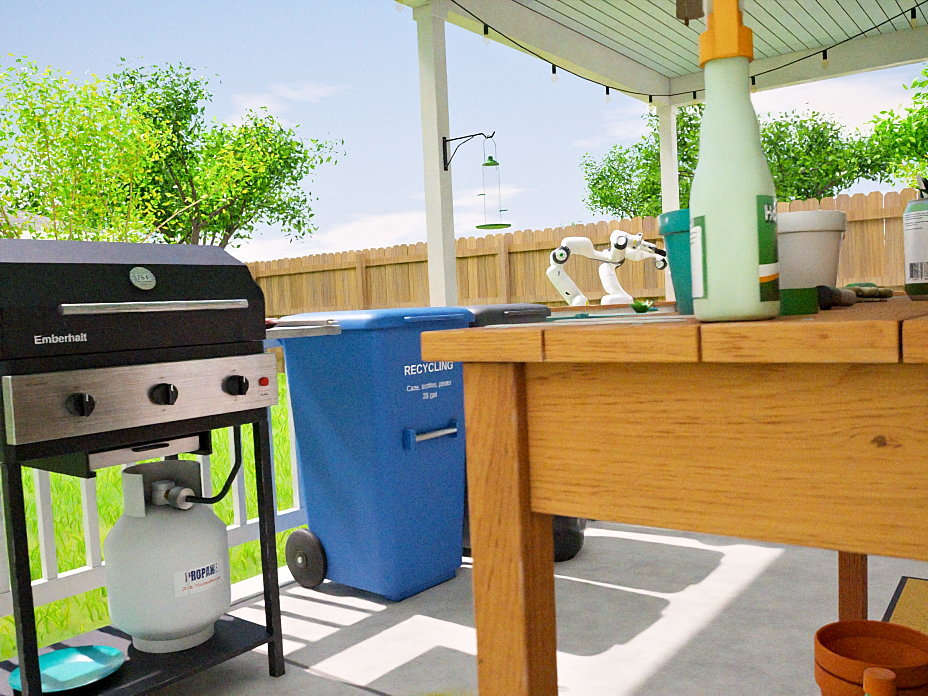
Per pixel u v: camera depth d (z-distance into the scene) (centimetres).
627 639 217.4
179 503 194.2
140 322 173.3
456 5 365.4
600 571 274.4
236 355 191.5
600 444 53.3
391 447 246.0
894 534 42.7
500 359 54.9
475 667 204.9
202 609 193.3
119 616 190.8
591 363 53.3
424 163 360.2
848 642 122.7
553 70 424.9
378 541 249.3
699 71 542.1
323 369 255.5
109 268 172.4
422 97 358.3
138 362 173.1
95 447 165.2
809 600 237.4
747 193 46.8
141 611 188.2
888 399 42.5
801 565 268.7
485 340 55.6
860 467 43.6
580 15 426.9
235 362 189.1
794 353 43.1
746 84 49.5
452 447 268.3
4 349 150.8
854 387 43.5
